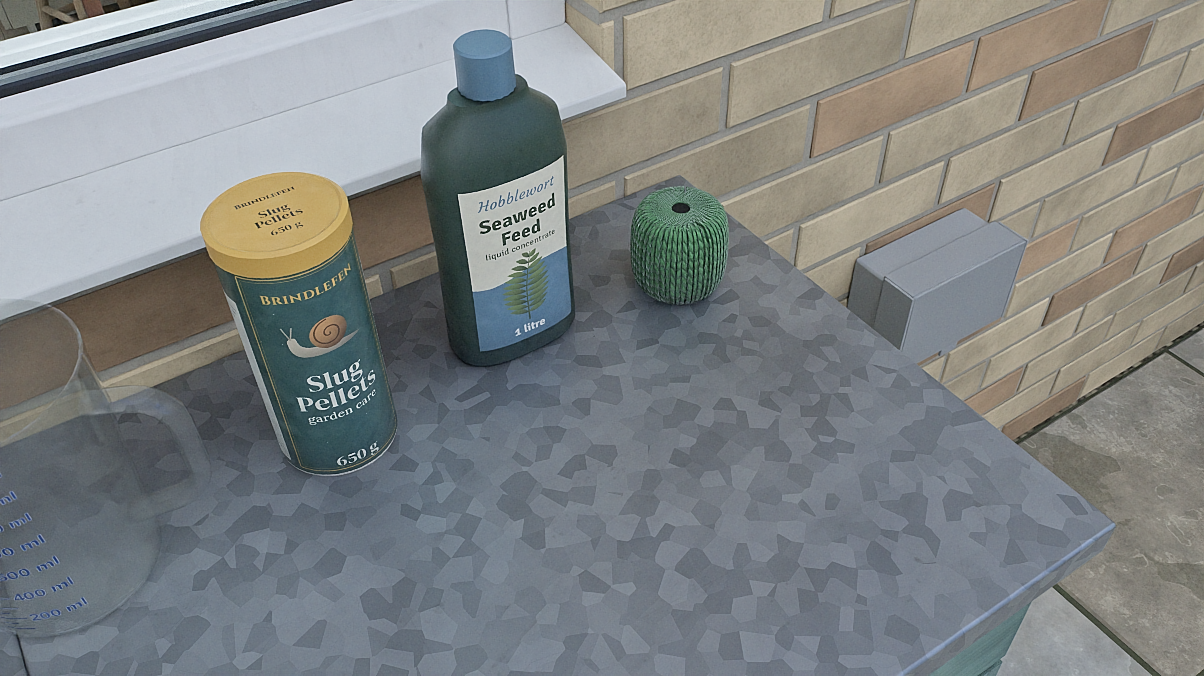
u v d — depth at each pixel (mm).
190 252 710
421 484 677
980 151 1203
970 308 1213
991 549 633
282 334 593
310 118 738
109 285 691
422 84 770
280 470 688
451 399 733
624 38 811
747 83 916
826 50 949
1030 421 1828
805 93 968
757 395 730
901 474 676
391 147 726
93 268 637
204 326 748
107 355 717
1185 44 1332
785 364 752
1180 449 1820
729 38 872
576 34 823
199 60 693
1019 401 1741
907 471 678
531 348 760
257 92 719
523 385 741
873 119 1051
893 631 593
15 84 649
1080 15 1153
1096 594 1611
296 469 688
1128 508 1730
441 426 714
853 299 1218
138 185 684
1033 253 1441
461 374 751
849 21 947
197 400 736
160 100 684
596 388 738
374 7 744
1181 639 1552
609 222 880
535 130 646
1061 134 1286
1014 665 1527
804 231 1099
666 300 794
